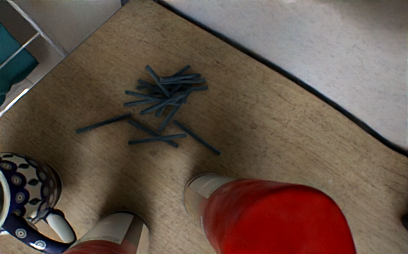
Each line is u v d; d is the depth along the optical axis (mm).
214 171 313
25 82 1423
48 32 1116
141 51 359
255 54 373
